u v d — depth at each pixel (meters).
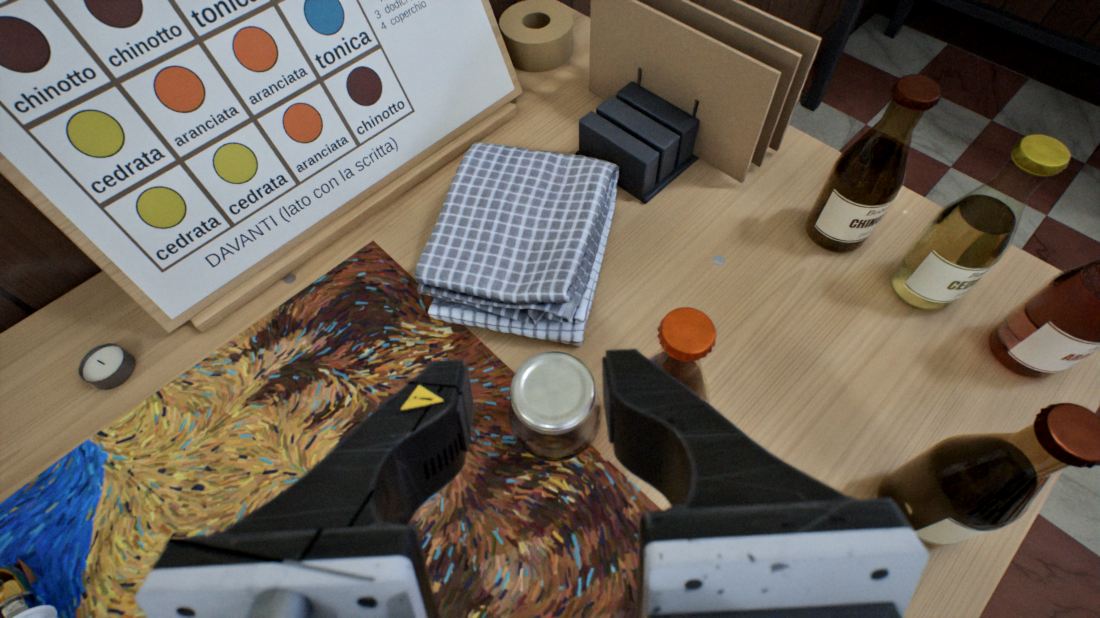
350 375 0.512
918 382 0.487
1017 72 1.800
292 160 0.545
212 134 0.498
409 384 0.152
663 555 0.091
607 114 0.595
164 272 0.509
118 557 0.441
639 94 0.608
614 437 0.151
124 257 0.487
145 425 0.496
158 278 0.507
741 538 0.093
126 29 0.441
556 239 0.495
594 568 0.422
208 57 0.479
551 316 0.492
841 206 0.511
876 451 0.458
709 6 0.569
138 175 0.475
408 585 0.093
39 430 0.499
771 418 0.476
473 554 0.431
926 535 0.397
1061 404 0.300
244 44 0.492
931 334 0.509
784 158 0.626
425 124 0.615
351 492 0.119
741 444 0.124
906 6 1.822
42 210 0.445
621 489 0.451
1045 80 1.761
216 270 0.534
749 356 0.506
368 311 0.546
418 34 0.580
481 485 0.457
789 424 0.473
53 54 0.421
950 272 0.471
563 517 0.442
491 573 0.423
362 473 0.124
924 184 1.583
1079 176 1.575
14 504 0.465
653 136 0.575
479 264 0.495
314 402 0.500
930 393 0.481
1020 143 0.396
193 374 0.519
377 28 0.554
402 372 0.511
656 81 0.596
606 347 0.516
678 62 0.559
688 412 0.135
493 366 0.511
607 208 0.537
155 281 0.507
